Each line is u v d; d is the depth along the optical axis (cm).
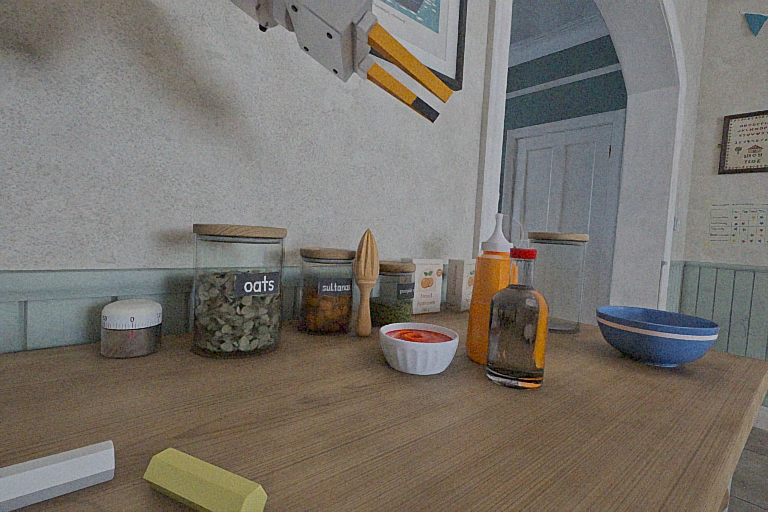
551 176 337.7
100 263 51.1
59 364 41.5
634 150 241.1
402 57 35.1
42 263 47.3
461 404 37.2
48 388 35.6
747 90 241.9
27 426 29.1
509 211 367.3
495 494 24.4
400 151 84.9
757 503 163.8
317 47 39.7
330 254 57.8
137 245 53.7
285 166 67.3
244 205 63.1
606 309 62.1
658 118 231.6
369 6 35.1
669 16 199.3
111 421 30.5
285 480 24.5
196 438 28.8
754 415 42.9
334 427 31.5
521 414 35.8
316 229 72.4
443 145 94.1
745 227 241.7
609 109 302.5
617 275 247.7
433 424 33.0
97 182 50.2
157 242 55.3
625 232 244.5
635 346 52.1
